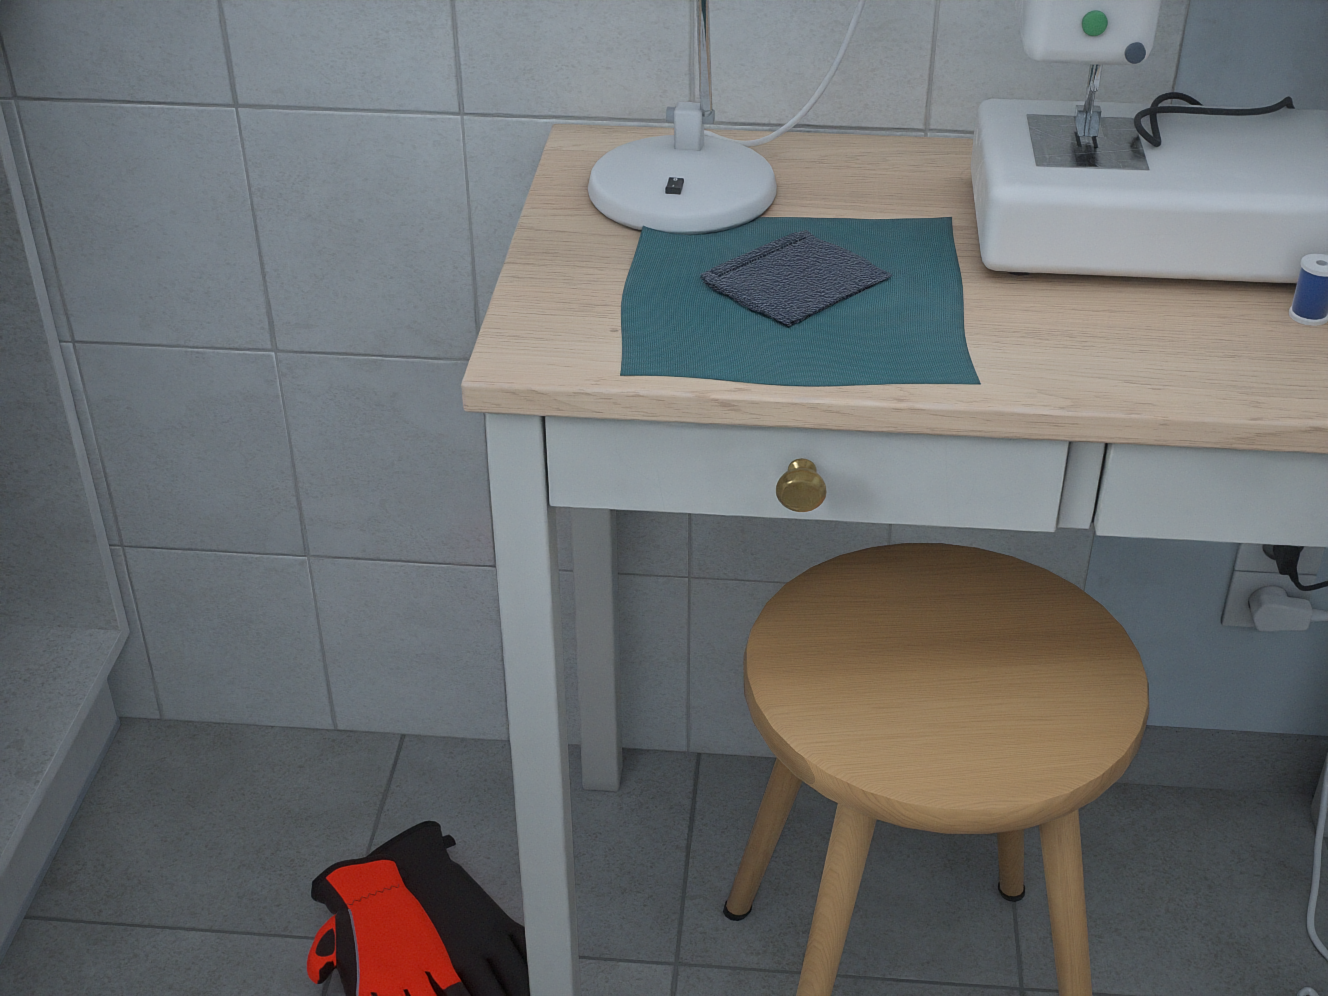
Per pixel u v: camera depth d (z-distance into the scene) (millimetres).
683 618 1801
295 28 1457
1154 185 1207
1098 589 1735
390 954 1614
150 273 1612
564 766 1392
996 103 1323
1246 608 1722
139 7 1458
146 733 1941
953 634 1391
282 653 1881
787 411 1129
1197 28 1392
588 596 1707
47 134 1536
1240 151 1253
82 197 1570
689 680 1853
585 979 1666
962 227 1318
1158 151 1253
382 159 1521
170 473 1749
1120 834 1816
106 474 1757
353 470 1726
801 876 1770
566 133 1459
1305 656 1762
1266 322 1202
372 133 1507
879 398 1123
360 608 1833
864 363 1157
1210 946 1697
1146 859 1788
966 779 1259
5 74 1505
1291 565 1639
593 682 1774
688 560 1757
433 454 1705
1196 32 1394
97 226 1587
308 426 1699
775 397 1126
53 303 1641
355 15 1445
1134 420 1110
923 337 1184
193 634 1876
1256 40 1394
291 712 1933
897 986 1658
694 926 1718
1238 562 1690
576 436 1181
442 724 1924
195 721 1957
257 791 1869
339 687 1905
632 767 1897
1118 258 1225
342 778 1884
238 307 1625
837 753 1281
